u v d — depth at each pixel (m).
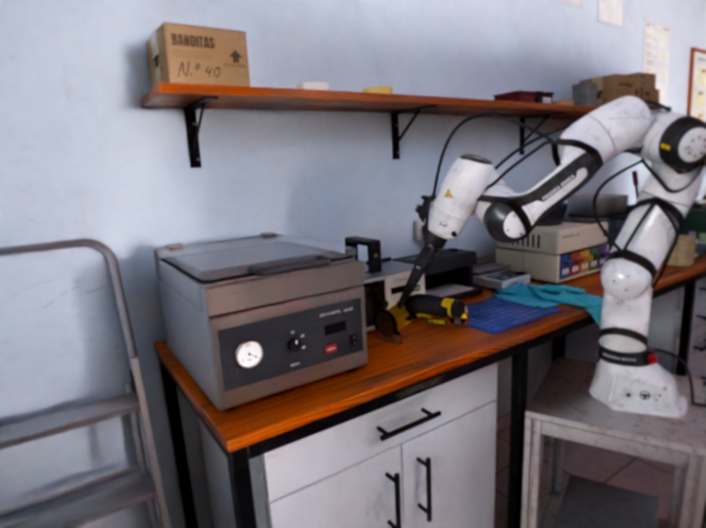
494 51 1.818
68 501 1.193
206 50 1.043
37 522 1.056
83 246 1.120
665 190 1.027
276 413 0.848
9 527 1.038
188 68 1.026
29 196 1.058
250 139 1.330
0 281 1.049
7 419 1.093
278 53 1.339
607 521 1.258
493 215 0.945
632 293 1.050
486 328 1.221
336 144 1.487
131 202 1.181
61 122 1.072
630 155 2.499
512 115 1.855
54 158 1.075
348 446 0.985
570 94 2.127
